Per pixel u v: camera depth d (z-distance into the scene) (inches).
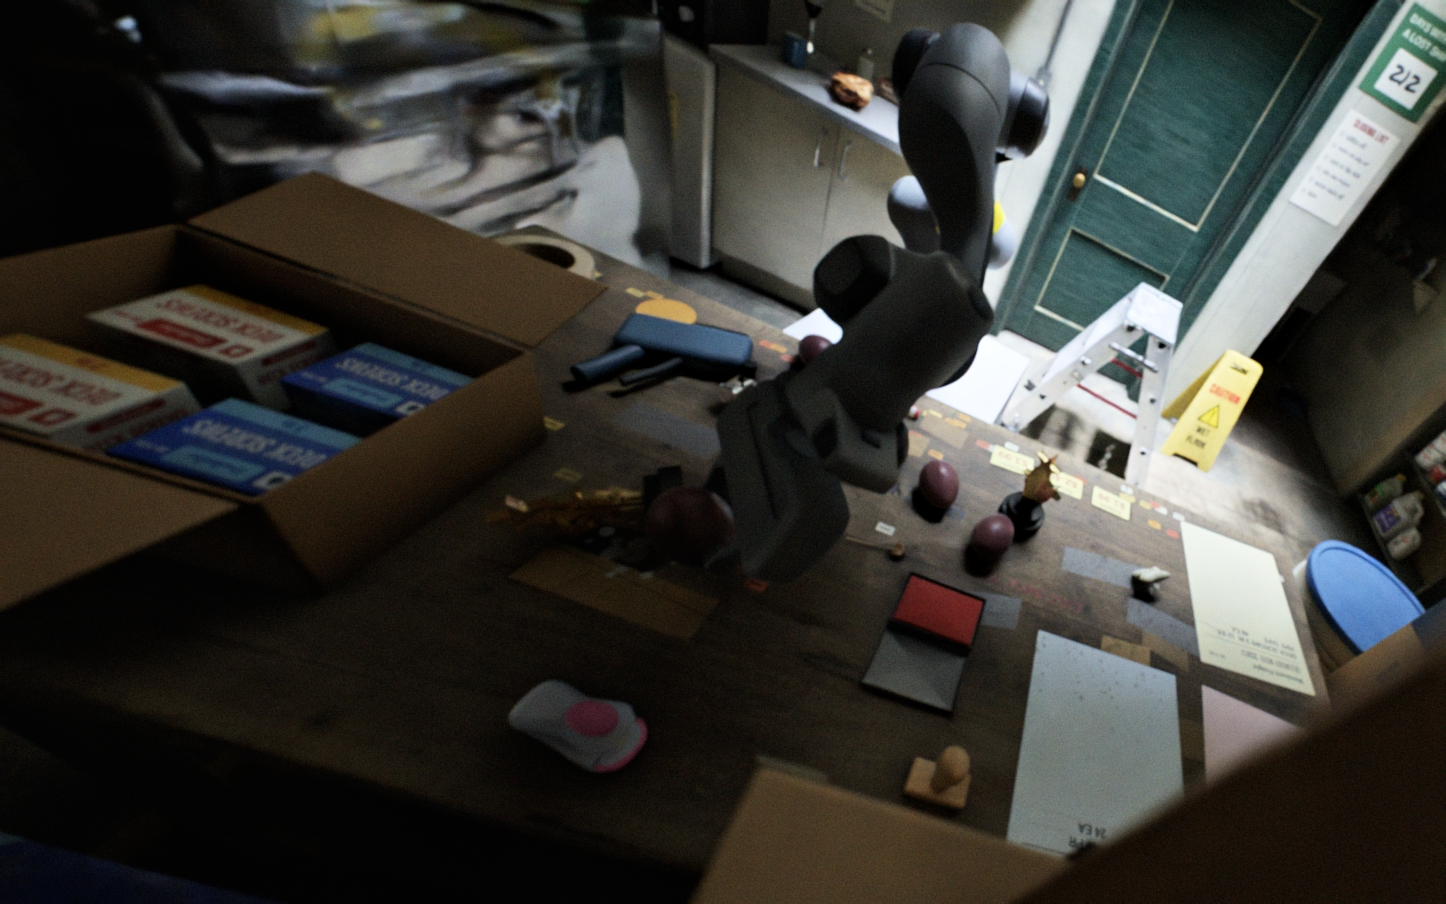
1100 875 4.29
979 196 23.25
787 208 81.14
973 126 22.04
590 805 16.74
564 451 24.33
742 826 7.47
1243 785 3.24
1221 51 86.63
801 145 75.70
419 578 18.93
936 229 38.36
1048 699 25.63
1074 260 109.05
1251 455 126.73
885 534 28.42
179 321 18.44
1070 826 22.07
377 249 21.42
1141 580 34.06
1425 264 127.08
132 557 16.38
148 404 16.65
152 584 16.16
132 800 32.13
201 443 16.33
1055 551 32.71
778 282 91.33
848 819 8.02
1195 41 86.25
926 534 29.54
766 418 18.40
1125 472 99.97
